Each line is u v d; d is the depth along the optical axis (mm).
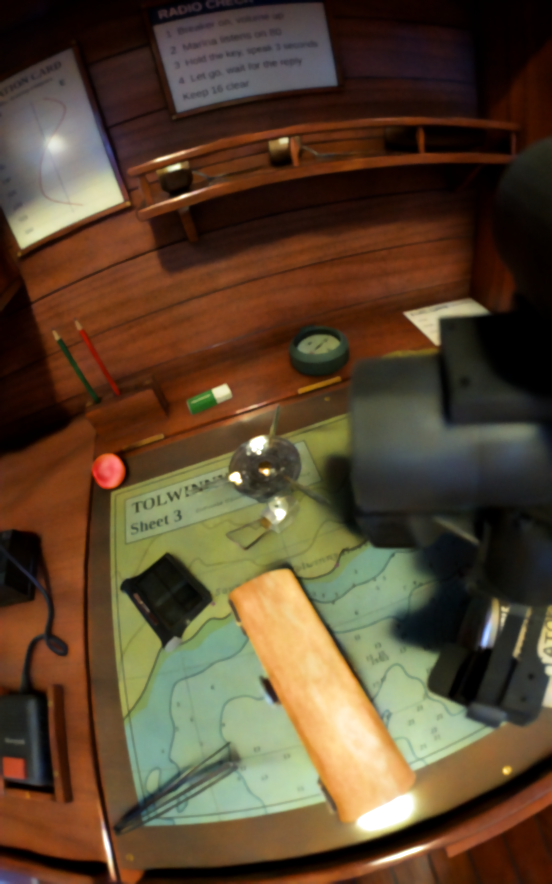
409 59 296
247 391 515
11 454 532
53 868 119
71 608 328
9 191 304
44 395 525
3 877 385
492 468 101
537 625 131
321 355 482
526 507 116
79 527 403
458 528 161
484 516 160
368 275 533
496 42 242
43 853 138
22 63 200
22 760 186
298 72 297
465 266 556
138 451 474
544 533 115
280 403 485
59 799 173
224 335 548
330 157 348
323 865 131
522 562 126
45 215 343
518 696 107
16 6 131
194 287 481
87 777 201
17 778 176
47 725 228
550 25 163
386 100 339
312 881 119
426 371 114
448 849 134
